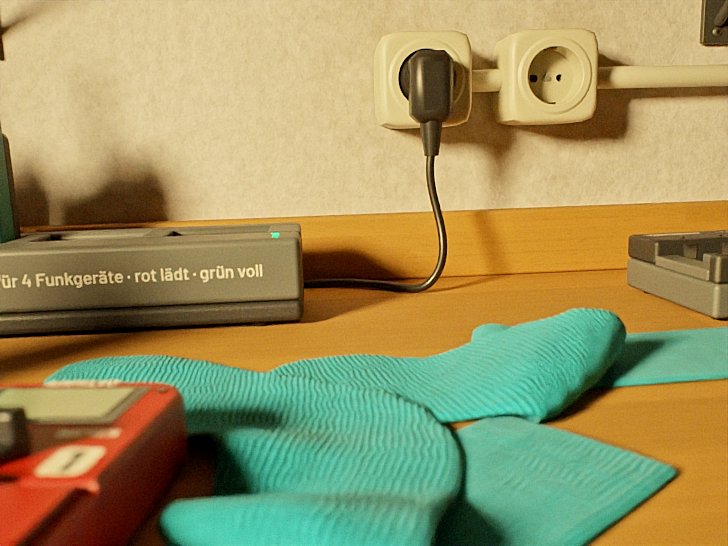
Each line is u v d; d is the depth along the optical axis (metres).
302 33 0.505
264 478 0.204
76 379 0.305
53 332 0.400
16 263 0.373
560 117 0.484
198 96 0.507
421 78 0.446
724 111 0.542
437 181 0.533
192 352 0.352
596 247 0.532
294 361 0.332
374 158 0.526
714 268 0.369
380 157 0.526
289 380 0.288
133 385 0.228
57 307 0.379
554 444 0.225
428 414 0.250
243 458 0.210
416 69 0.447
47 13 0.488
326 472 0.206
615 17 0.522
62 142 0.504
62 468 0.165
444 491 0.190
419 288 0.470
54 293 0.377
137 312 0.384
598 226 0.529
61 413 0.201
